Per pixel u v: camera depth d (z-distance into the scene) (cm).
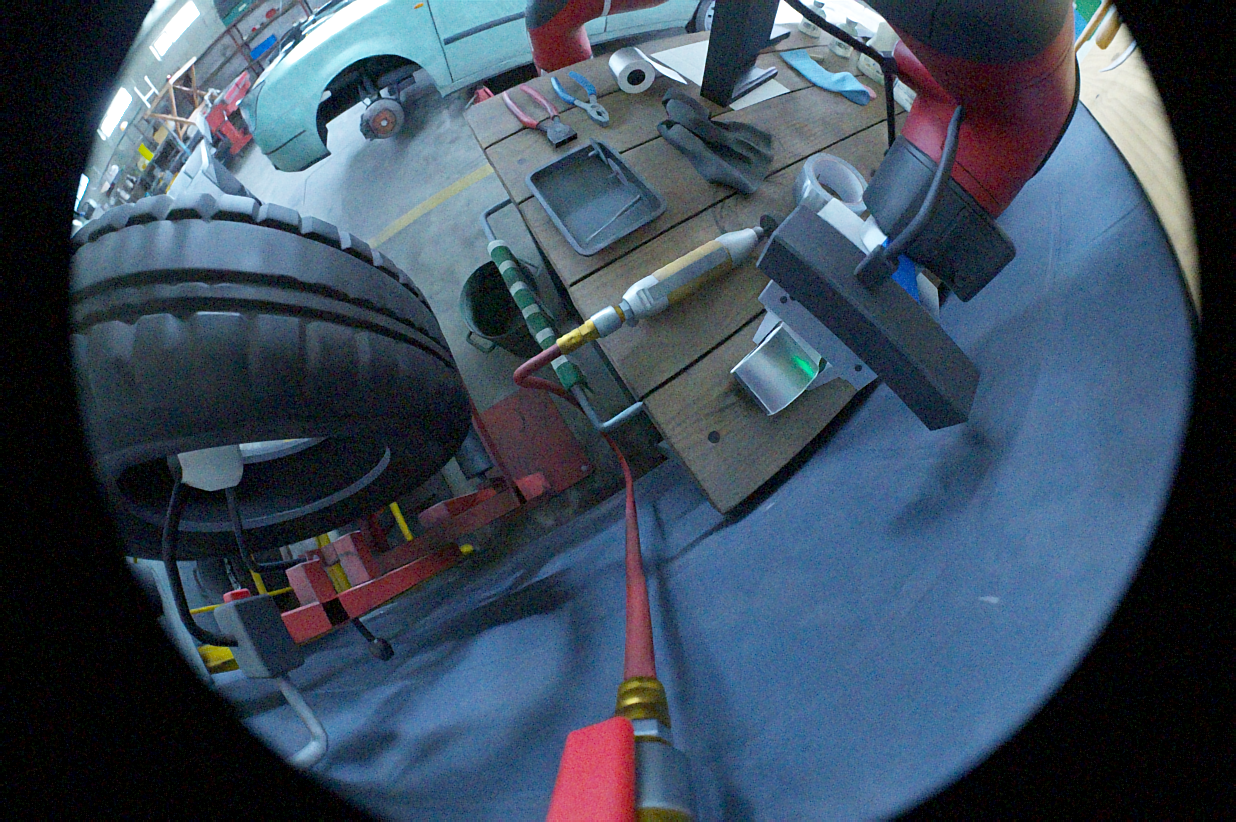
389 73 126.0
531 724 9.9
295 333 11.3
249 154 201.2
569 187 41.9
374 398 16.3
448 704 12.9
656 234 39.6
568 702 11.8
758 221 40.4
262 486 27.0
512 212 147.7
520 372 31.6
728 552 23.7
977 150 9.7
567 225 39.6
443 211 149.0
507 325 127.1
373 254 21.9
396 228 146.0
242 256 9.7
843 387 32.7
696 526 34.5
